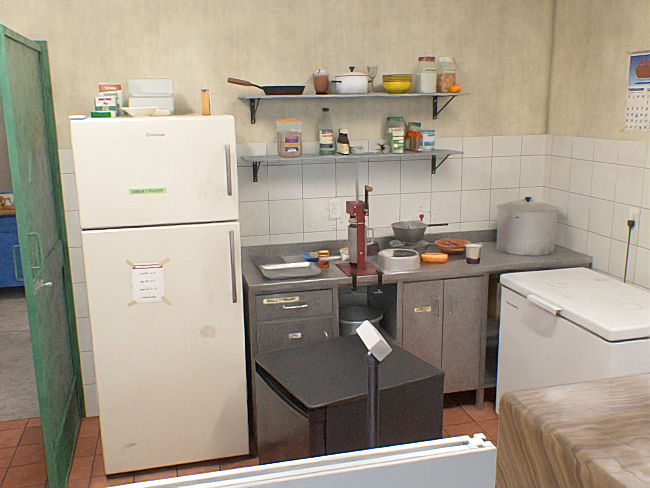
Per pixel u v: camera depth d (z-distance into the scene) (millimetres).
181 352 3019
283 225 3754
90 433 3530
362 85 3434
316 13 3546
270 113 3601
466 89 3854
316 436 2465
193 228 2910
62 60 3287
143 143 2779
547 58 3940
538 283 3261
